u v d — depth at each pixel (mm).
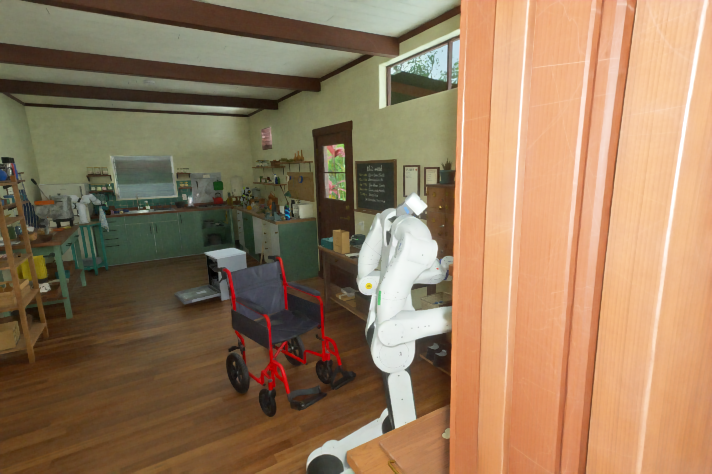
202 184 7671
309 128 5288
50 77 4551
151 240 6845
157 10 2439
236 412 2563
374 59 3728
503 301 350
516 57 310
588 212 290
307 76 4688
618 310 275
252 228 6482
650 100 244
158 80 4748
